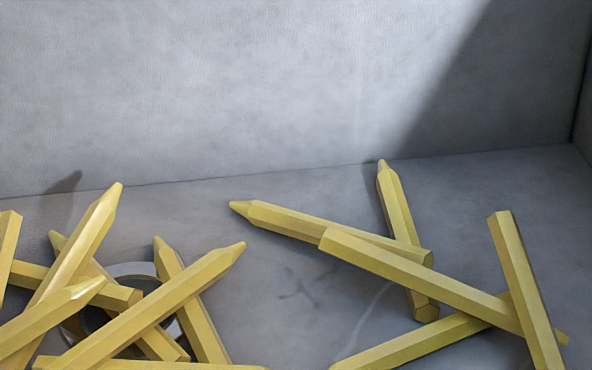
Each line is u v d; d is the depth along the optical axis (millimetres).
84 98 478
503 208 496
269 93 493
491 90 514
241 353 415
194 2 454
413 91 507
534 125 534
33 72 464
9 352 373
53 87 471
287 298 443
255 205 479
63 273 413
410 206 498
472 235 479
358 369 393
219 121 499
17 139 487
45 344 421
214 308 438
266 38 473
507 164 528
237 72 482
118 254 470
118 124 491
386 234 480
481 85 511
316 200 503
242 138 508
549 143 544
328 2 465
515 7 484
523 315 395
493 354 413
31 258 468
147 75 475
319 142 518
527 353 414
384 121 516
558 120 535
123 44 462
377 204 500
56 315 379
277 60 481
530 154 536
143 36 461
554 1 485
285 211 473
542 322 389
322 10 468
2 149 489
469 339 421
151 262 462
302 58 483
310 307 438
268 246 473
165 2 452
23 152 492
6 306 441
